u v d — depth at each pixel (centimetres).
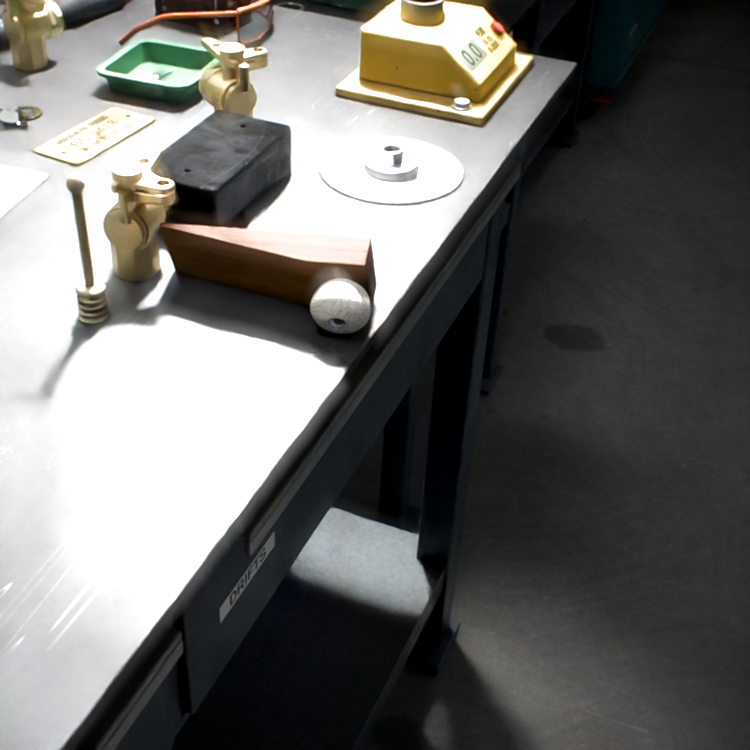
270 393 72.6
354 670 144.4
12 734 51.7
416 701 163.0
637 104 336.2
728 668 169.9
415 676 166.5
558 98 306.1
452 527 154.1
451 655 169.9
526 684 166.1
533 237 270.8
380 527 165.1
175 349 76.0
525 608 177.8
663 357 233.4
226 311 79.8
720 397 223.3
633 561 186.8
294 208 92.1
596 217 279.9
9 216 89.3
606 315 245.1
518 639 172.8
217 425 69.8
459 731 159.2
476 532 190.8
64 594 58.5
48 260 84.3
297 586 155.4
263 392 72.6
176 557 60.9
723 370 230.6
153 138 101.3
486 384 221.8
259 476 66.3
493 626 174.6
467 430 144.3
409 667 167.8
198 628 77.1
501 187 111.0
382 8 161.5
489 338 218.1
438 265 98.8
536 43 183.0
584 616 176.9
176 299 80.8
